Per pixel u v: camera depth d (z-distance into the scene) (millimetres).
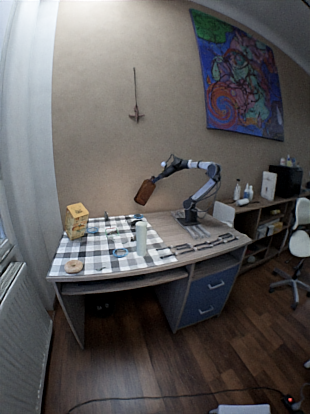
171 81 1080
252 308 891
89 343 825
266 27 925
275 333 591
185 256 693
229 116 1182
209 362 590
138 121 1125
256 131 1265
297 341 434
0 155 773
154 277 724
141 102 1093
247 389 325
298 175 1189
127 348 790
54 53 890
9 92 698
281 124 1308
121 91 1051
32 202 1071
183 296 774
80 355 725
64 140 1076
